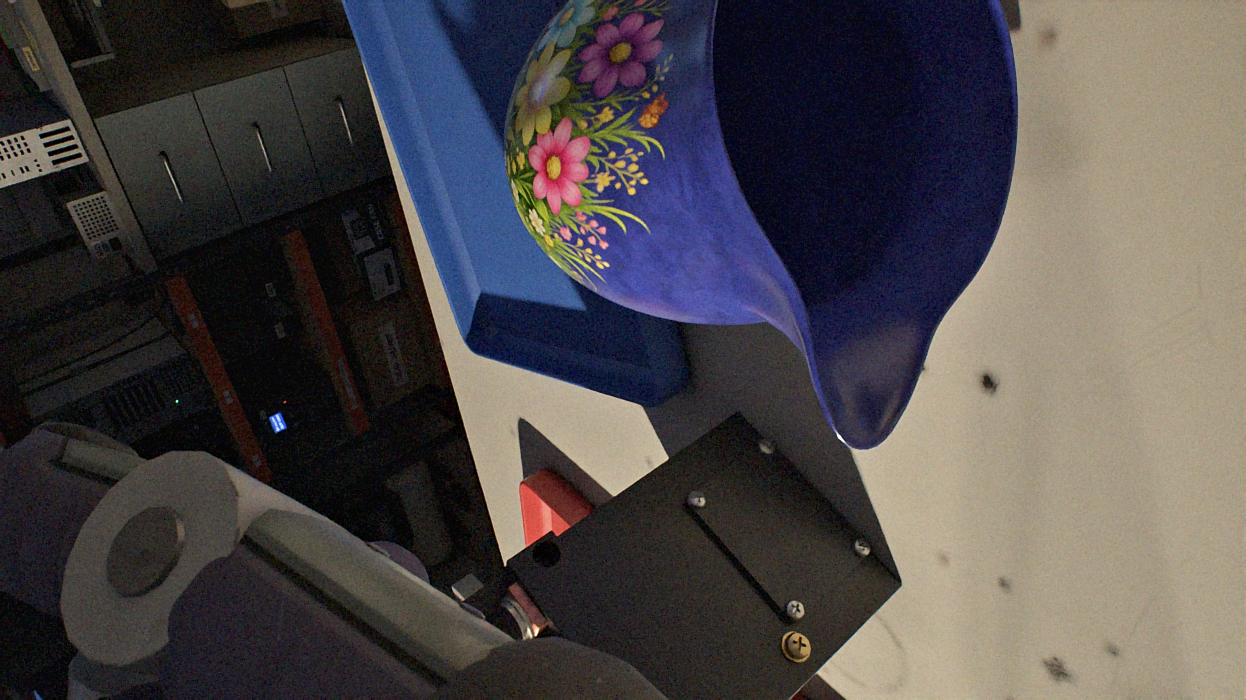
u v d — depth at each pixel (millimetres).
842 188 242
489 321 490
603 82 175
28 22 1661
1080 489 236
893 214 217
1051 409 232
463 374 571
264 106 2002
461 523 3172
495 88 377
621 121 172
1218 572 215
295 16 2344
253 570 57
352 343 2497
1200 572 219
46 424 78
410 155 449
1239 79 166
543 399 489
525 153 205
